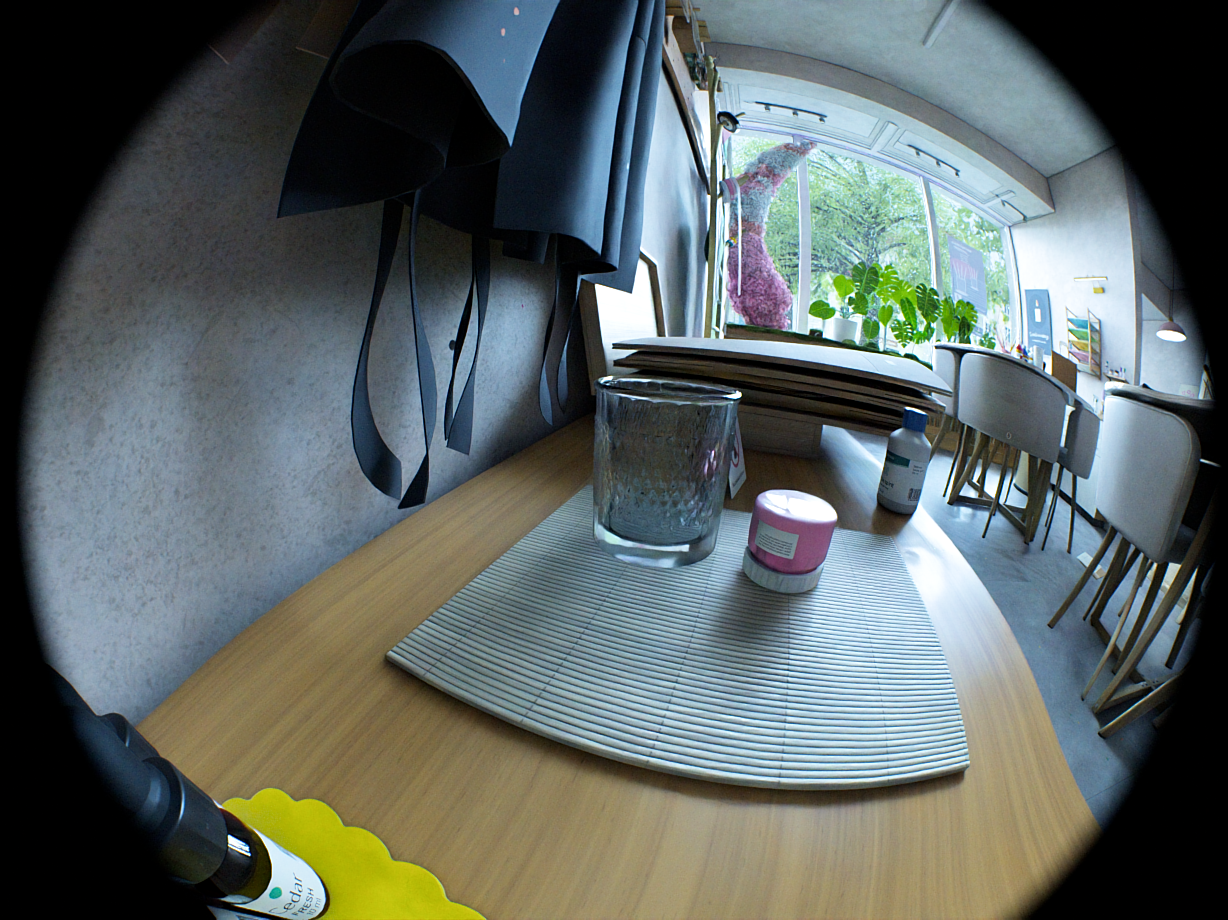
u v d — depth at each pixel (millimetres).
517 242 257
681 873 70
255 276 119
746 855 74
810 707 130
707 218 2308
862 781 90
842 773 96
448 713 126
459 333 283
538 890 62
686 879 68
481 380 368
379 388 244
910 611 182
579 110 166
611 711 133
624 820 91
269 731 82
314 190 75
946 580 213
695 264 1869
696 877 68
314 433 194
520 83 85
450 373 320
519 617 181
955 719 100
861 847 63
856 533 277
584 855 77
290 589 180
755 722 126
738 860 73
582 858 76
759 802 95
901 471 313
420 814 80
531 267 410
